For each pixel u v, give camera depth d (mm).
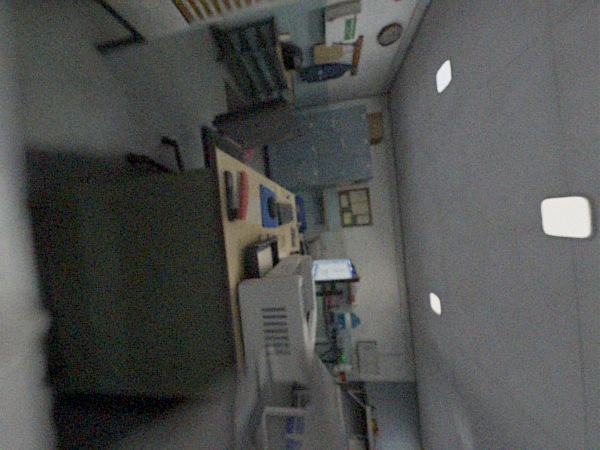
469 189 1690
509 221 1338
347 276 1012
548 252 1109
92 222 604
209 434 57
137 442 584
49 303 681
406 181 3015
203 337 555
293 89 2954
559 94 981
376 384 3518
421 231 2679
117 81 995
